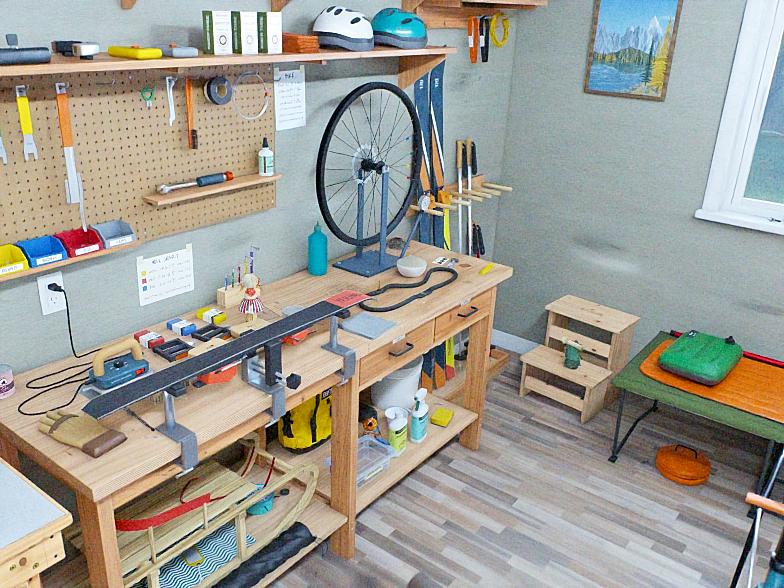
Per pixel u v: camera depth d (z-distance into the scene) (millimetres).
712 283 3419
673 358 3076
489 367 3835
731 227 3294
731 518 2900
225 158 2333
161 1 2029
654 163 3425
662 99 3302
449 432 3040
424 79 3131
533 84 3686
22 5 1737
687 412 3659
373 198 2827
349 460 2425
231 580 2155
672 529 2824
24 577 1305
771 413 2851
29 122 1758
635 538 2767
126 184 2066
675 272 3513
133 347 1928
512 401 3689
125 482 1597
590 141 3587
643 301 3657
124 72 1968
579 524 2829
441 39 3163
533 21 3591
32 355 2003
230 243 2486
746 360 3281
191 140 2174
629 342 3659
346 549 2579
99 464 1610
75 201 1908
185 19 2107
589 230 3727
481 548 2681
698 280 3456
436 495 2959
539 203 3859
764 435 2744
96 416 1534
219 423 1789
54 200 1905
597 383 3437
